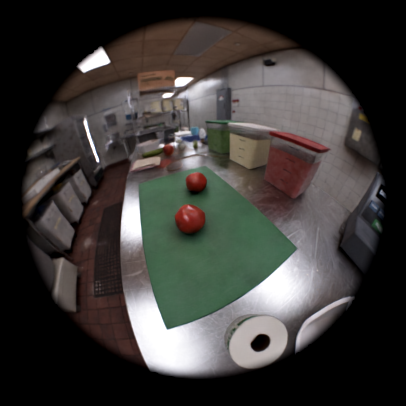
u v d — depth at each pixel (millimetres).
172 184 408
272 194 365
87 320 391
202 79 3021
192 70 2234
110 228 1326
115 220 1444
